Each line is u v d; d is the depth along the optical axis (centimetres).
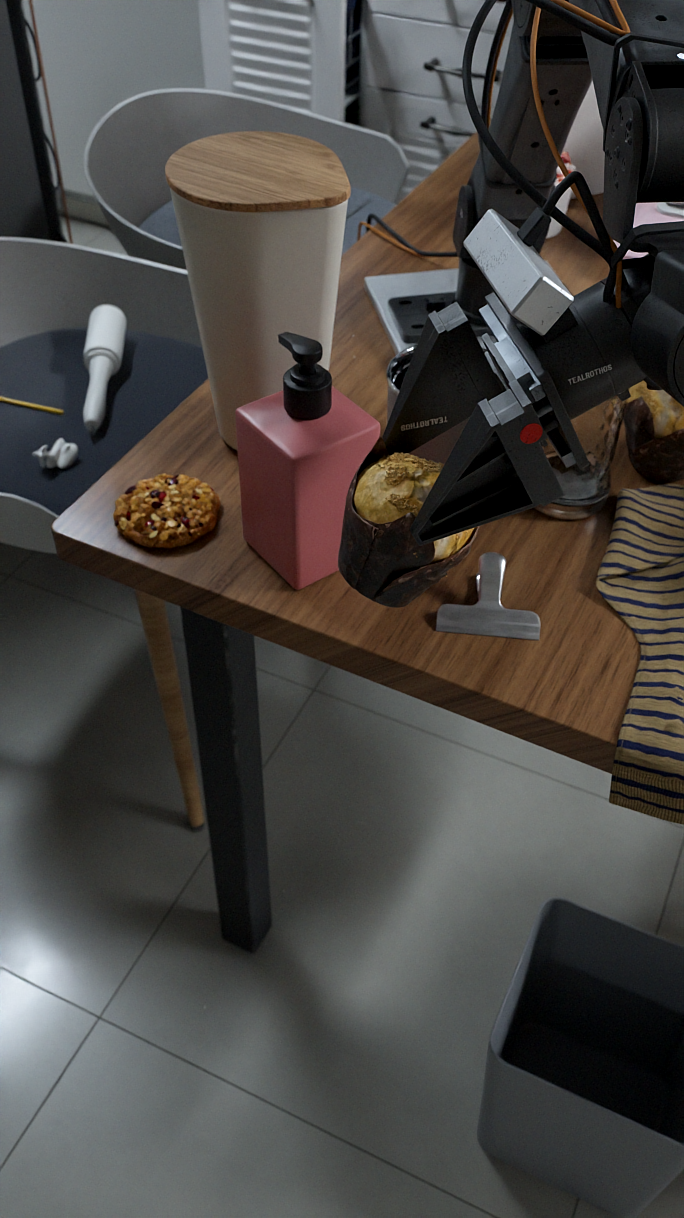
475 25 62.0
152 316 155.6
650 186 56.9
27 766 162.3
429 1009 136.7
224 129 191.0
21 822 155.3
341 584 83.9
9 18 165.2
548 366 60.7
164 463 94.3
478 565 85.7
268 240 78.6
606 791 160.8
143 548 86.4
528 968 124.5
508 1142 118.8
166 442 96.4
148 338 153.9
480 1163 124.0
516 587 84.0
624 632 80.7
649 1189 110.6
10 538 125.7
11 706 170.4
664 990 119.9
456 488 62.6
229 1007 136.5
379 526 65.0
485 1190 122.0
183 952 141.6
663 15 60.4
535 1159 118.8
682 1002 119.8
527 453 59.2
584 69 79.0
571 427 60.4
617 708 75.5
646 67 59.9
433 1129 126.5
